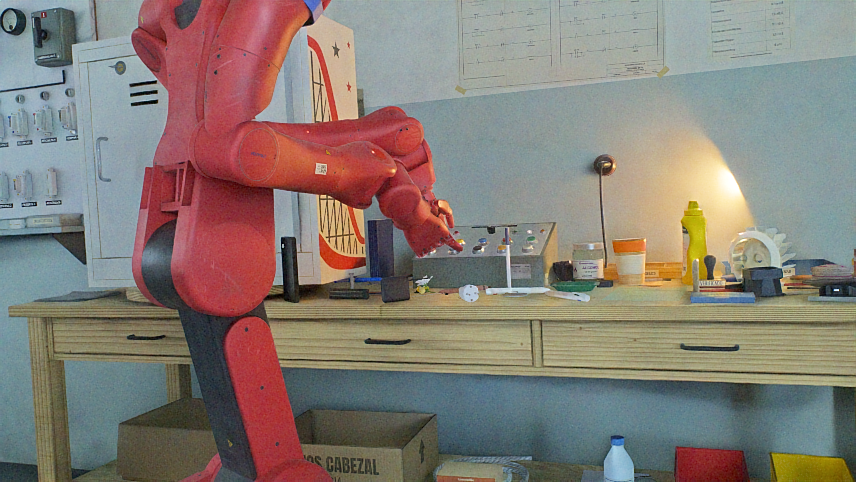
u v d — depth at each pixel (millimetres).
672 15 1918
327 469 1806
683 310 1333
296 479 1152
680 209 1936
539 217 2069
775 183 1854
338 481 1798
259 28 928
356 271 1896
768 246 1438
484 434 2161
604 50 1982
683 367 1375
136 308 1772
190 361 1771
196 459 1911
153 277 1106
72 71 2576
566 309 1408
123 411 2634
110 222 1923
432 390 2212
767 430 1892
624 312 1370
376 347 1596
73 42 2549
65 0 2570
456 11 2120
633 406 2007
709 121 1900
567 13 2011
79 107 1938
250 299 1098
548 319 1422
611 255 2005
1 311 2817
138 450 1979
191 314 1138
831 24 1793
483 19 2093
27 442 2807
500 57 2082
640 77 1954
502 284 1758
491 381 2145
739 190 1884
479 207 2129
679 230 1940
